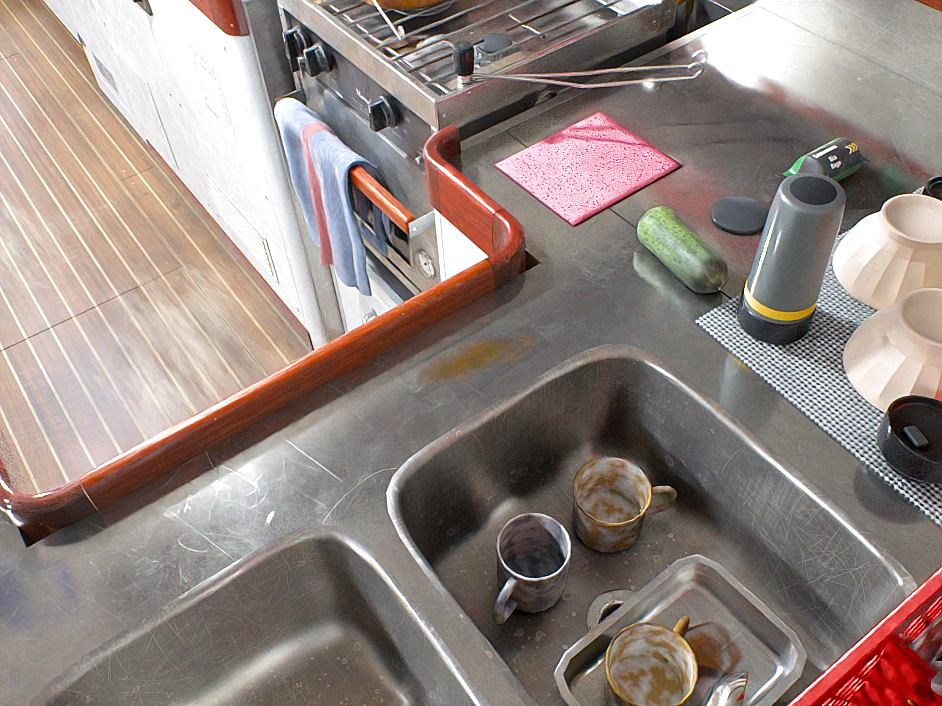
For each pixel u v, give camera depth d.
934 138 1.242
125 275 2.507
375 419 0.963
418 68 1.323
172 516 0.894
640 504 1.051
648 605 0.977
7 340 2.361
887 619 0.391
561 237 1.143
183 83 2.071
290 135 1.620
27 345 2.345
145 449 0.902
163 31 1.992
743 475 0.957
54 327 2.384
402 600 0.825
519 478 1.075
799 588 0.960
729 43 1.431
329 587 0.943
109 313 2.410
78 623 0.823
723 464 0.979
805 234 0.886
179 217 2.666
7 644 0.812
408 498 0.933
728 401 0.956
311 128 1.550
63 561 0.866
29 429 2.158
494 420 0.970
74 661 0.799
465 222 1.195
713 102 1.325
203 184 2.435
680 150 1.252
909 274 0.998
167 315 2.394
